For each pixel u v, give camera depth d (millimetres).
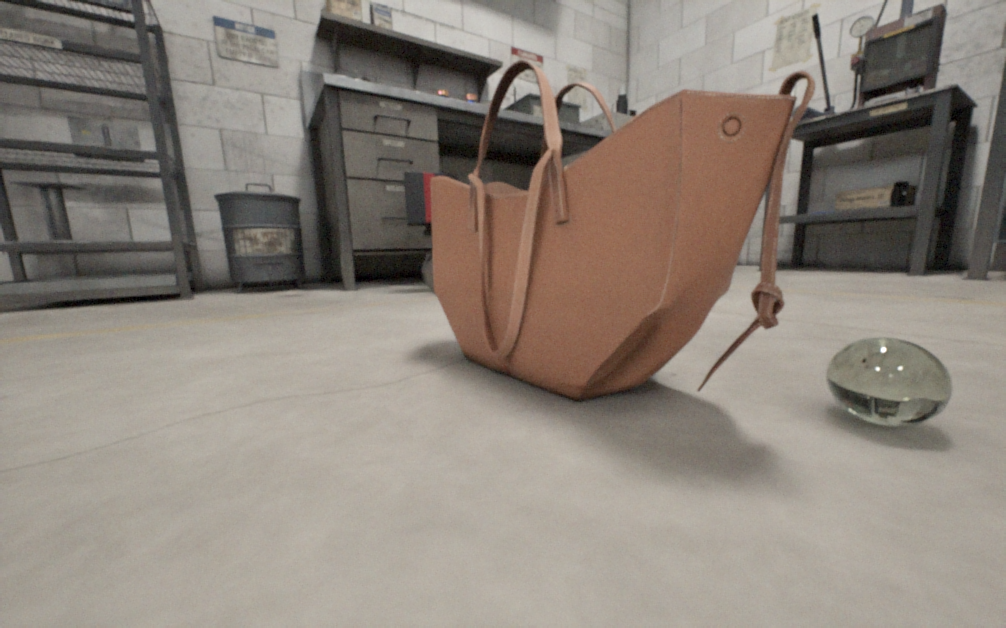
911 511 235
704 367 519
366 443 338
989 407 374
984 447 304
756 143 290
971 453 296
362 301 1339
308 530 233
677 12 2968
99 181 1723
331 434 357
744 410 383
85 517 251
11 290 1301
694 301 332
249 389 484
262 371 558
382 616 177
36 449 344
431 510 248
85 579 202
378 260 2433
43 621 179
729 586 187
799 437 327
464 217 548
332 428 369
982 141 1814
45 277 1670
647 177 321
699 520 232
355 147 1656
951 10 1848
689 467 288
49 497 273
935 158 1605
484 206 483
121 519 248
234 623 175
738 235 316
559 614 175
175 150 1803
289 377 527
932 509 236
